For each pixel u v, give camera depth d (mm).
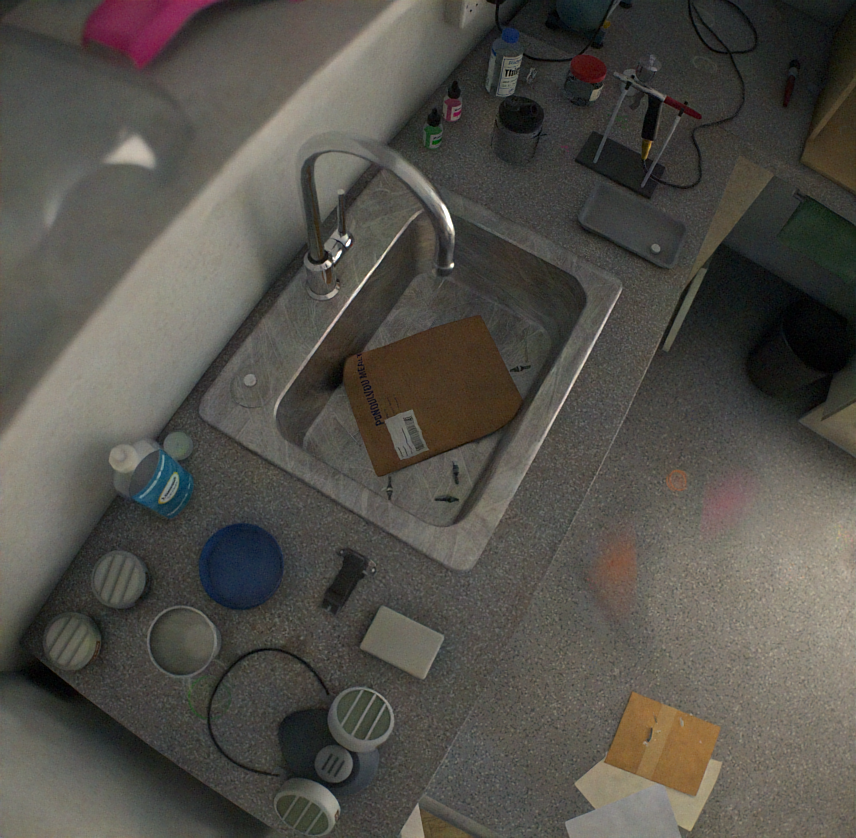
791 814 1505
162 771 783
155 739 726
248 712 745
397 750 739
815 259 1313
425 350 1087
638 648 1658
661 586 1717
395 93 959
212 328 848
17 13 326
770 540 1774
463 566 816
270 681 760
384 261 981
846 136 1124
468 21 960
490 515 840
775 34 1242
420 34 913
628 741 1567
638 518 1781
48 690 790
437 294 1145
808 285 2043
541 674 1627
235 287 846
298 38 318
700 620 1689
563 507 852
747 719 1597
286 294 936
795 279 2058
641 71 855
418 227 1032
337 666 770
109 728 809
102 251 267
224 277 805
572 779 1536
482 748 1557
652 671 1638
